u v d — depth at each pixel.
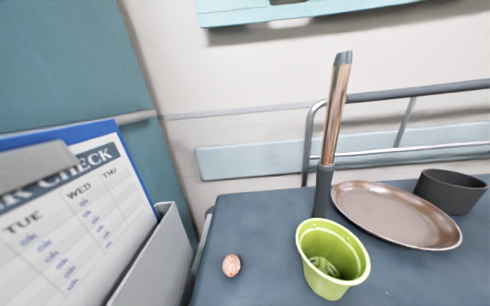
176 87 0.501
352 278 0.210
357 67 0.493
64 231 0.130
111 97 0.328
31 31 0.220
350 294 0.228
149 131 0.442
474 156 0.612
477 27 0.464
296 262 0.273
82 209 0.144
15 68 0.201
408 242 0.287
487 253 0.272
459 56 0.492
